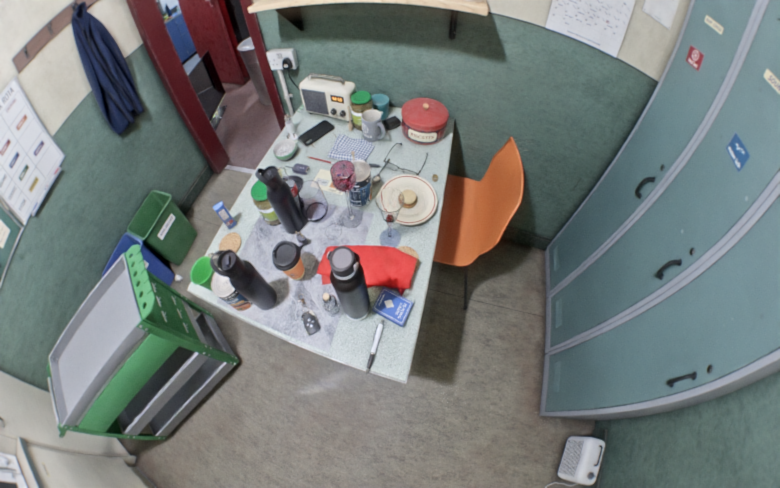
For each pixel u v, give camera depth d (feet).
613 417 2.481
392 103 3.741
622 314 2.313
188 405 3.461
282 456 3.491
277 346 4.450
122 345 2.004
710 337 0.934
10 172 1.441
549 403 3.349
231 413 3.821
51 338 2.491
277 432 3.694
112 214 3.994
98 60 2.584
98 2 2.137
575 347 3.152
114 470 2.233
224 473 3.261
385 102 3.406
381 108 3.440
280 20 3.040
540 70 2.592
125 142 3.970
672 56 1.447
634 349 1.946
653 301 1.828
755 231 0.551
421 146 3.291
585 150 3.120
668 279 1.657
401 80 3.393
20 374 1.496
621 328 2.268
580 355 2.969
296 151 3.373
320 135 3.451
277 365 4.277
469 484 3.144
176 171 5.570
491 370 4.052
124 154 4.017
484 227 3.548
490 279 4.894
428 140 3.227
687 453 1.069
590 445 2.610
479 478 3.174
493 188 3.568
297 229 2.665
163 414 3.493
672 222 1.692
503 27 2.386
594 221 3.328
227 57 8.548
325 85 3.276
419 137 3.213
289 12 2.723
